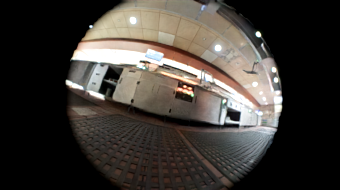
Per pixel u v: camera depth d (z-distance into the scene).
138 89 1.110
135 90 1.122
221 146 0.450
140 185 0.092
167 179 0.143
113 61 4.041
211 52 1.927
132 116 0.925
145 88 1.141
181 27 1.340
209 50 1.878
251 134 0.813
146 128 0.632
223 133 0.952
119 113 0.812
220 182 0.109
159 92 1.187
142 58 3.557
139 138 0.396
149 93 1.145
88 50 2.263
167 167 0.205
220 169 0.183
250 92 3.179
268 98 2.527
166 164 0.227
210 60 2.322
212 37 1.368
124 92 1.064
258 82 1.999
